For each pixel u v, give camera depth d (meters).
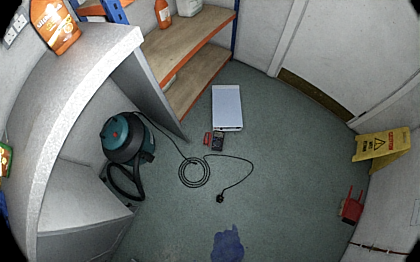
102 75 0.212
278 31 0.866
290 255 0.744
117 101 0.870
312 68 0.947
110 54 0.204
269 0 0.689
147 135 0.864
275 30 0.872
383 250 0.280
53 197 0.297
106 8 0.231
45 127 0.147
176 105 1.063
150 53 0.702
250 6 0.800
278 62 1.094
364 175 0.925
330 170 0.971
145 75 0.380
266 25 0.876
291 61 1.023
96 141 0.823
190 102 1.071
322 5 0.512
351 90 0.830
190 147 1.055
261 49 1.097
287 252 0.758
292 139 1.073
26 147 0.130
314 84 1.055
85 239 0.337
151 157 0.839
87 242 0.351
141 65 0.336
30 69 0.229
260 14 0.821
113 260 0.690
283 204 0.901
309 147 1.047
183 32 0.763
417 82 0.270
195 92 1.102
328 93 1.023
